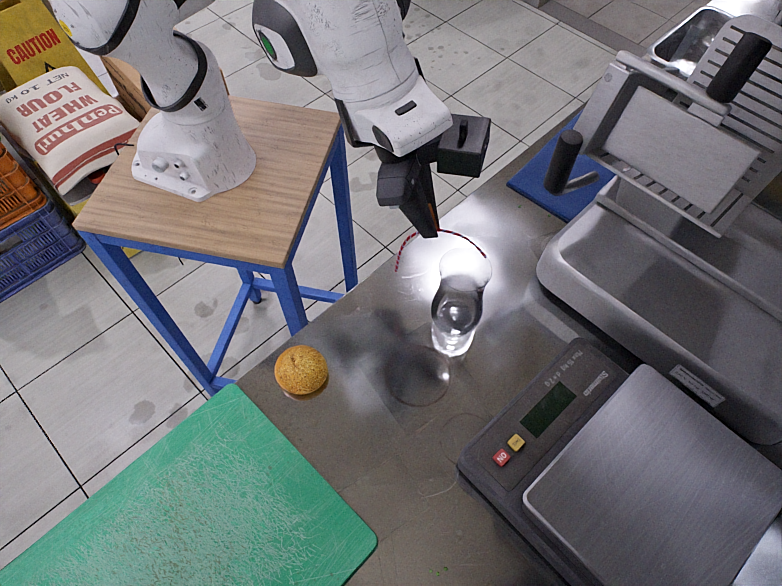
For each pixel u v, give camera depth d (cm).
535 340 81.7
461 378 78.2
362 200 208.1
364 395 76.6
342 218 132.6
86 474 152.8
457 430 74.2
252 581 62.8
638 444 63.6
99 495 67.4
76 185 165.7
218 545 64.8
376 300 84.8
